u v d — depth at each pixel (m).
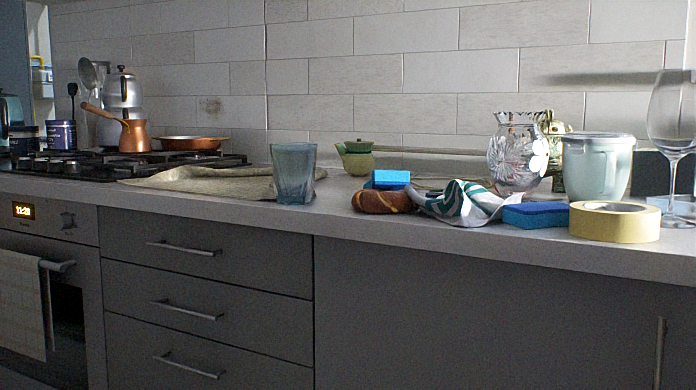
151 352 1.366
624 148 1.086
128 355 1.412
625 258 0.782
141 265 1.352
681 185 1.156
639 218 0.805
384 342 1.030
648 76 1.299
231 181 1.425
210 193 1.234
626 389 0.826
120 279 1.393
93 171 1.598
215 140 1.758
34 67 4.891
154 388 1.376
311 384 1.128
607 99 1.348
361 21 1.651
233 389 1.240
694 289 0.766
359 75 1.676
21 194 1.568
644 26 1.291
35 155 1.741
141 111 1.951
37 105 4.940
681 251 0.764
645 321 0.802
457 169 1.557
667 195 1.056
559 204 0.951
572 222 0.860
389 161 1.659
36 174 1.564
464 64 1.512
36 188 1.474
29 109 3.661
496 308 0.913
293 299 1.125
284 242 1.120
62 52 2.370
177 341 1.314
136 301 1.372
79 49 2.312
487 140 1.505
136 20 2.124
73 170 1.545
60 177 1.510
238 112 1.926
